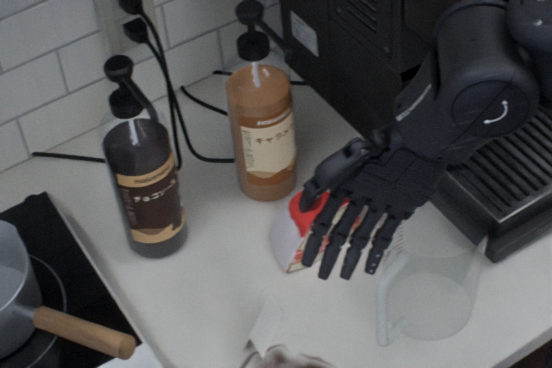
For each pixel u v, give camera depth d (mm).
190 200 1210
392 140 817
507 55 722
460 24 755
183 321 1082
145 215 1086
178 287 1116
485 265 1111
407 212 893
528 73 716
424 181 842
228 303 1096
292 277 1117
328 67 1250
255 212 1189
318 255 1125
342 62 1208
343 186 864
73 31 1194
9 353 990
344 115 1272
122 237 1174
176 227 1123
